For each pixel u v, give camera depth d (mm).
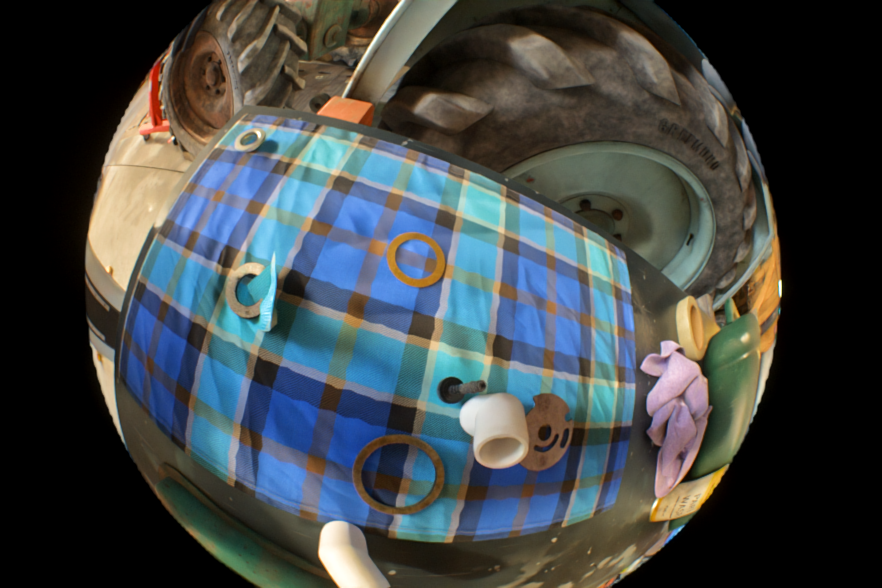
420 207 215
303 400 137
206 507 69
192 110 714
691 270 502
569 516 143
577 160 443
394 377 160
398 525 119
